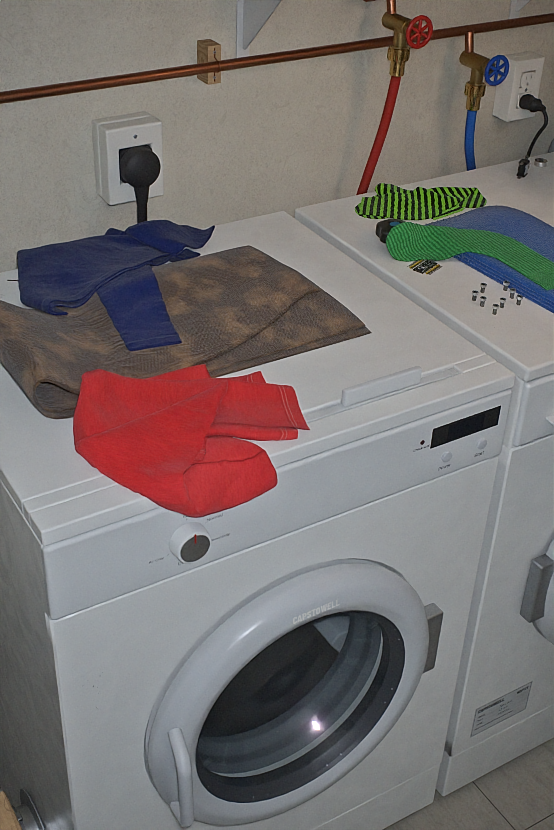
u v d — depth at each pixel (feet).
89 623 4.117
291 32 5.889
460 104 6.777
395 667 5.220
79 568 3.928
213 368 4.632
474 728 6.186
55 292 4.978
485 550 5.381
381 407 4.459
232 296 5.077
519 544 5.442
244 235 5.765
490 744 6.414
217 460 4.062
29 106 5.332
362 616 5.305
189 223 6.169
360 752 5.358
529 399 4.843
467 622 5.697
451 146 6.915
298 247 5.667
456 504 4.981
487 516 5.290
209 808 4.900
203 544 4.105
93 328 4.782
